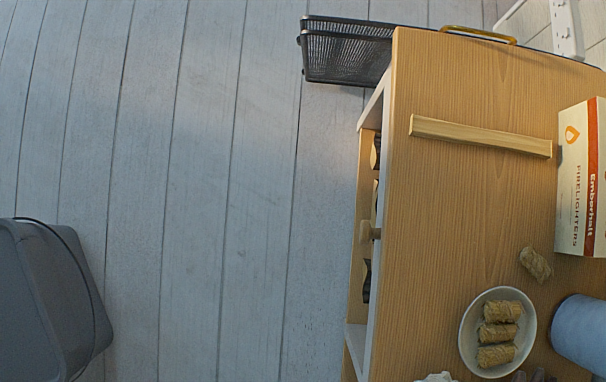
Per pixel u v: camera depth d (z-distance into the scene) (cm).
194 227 120.5
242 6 122.4
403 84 59.2
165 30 122.2
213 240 120.4
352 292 113.2
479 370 56.1
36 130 121.3
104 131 121.3
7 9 122.7
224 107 121.5
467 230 58.6
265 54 122.0
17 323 86.9
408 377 58.0
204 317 119.7
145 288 119.9
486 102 59.2
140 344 119.4
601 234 47.6
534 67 59.4
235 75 121.8
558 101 59.3
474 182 58.8
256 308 119.8
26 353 86.6
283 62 121.9
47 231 102.1
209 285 120.0
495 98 59.2
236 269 120.1
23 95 121.6
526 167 58.9
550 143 57.7
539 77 59.4
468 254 58.5
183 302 119.8
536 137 59.1
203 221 120.5
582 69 59.4
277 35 122.2
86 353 98.5
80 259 115.1
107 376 119.0
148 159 121.0
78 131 121.3
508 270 58.5
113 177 120.9
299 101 121.6
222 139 121.2
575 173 53.9
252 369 119.3
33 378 86.4
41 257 92.2
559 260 58.5
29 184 120.7
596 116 48.5
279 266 120.2
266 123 121.4
